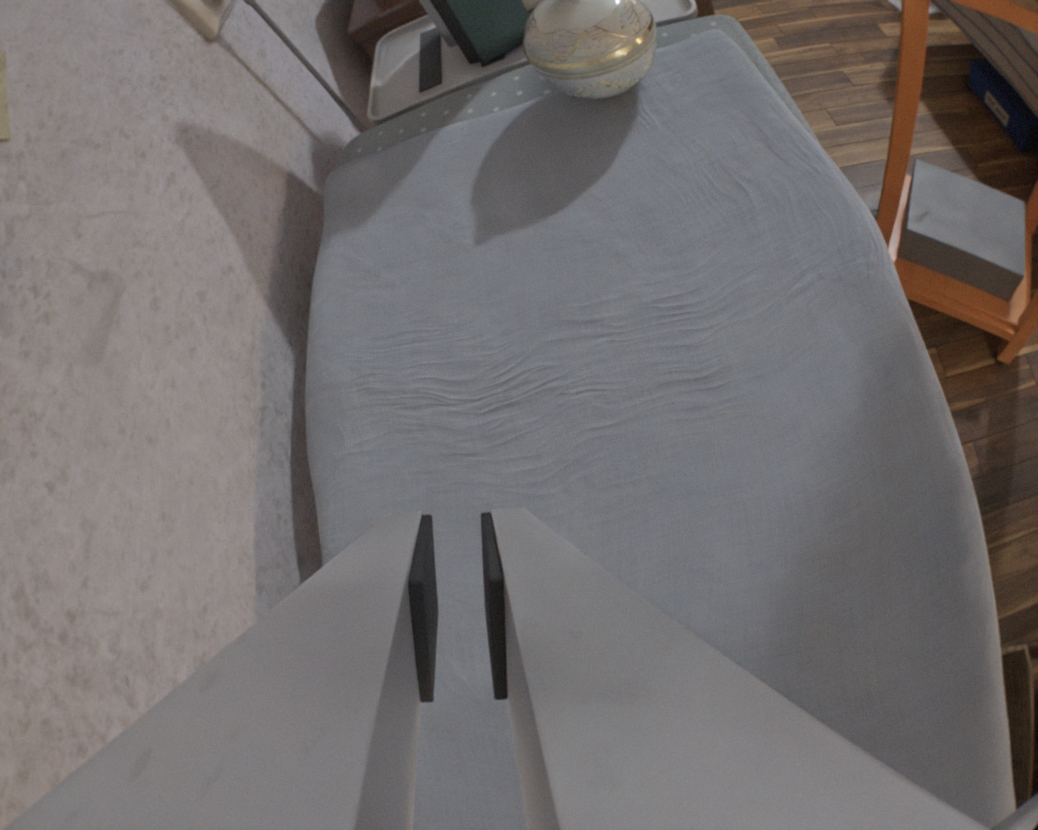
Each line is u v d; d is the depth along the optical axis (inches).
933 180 33.84
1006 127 40.29
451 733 10.41
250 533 13.93
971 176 41.57
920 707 7.38
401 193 15.90
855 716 7.84
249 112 16.95
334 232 16.23
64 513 8.84
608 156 13.64
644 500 10.66
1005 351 34.35
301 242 18.96
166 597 10.78
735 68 13.03
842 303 10.32
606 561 10.54
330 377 14.18
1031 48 25.70
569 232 13.27
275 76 18.68
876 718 7.66
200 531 12.32
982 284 32.98
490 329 13.16
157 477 11.46
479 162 15.17
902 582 8.31
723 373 10.86
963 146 42.67
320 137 21.31
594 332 12.18
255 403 15.31
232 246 15.46
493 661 3.12
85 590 8.82
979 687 6.93
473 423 12.53
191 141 14.09
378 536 3.66
